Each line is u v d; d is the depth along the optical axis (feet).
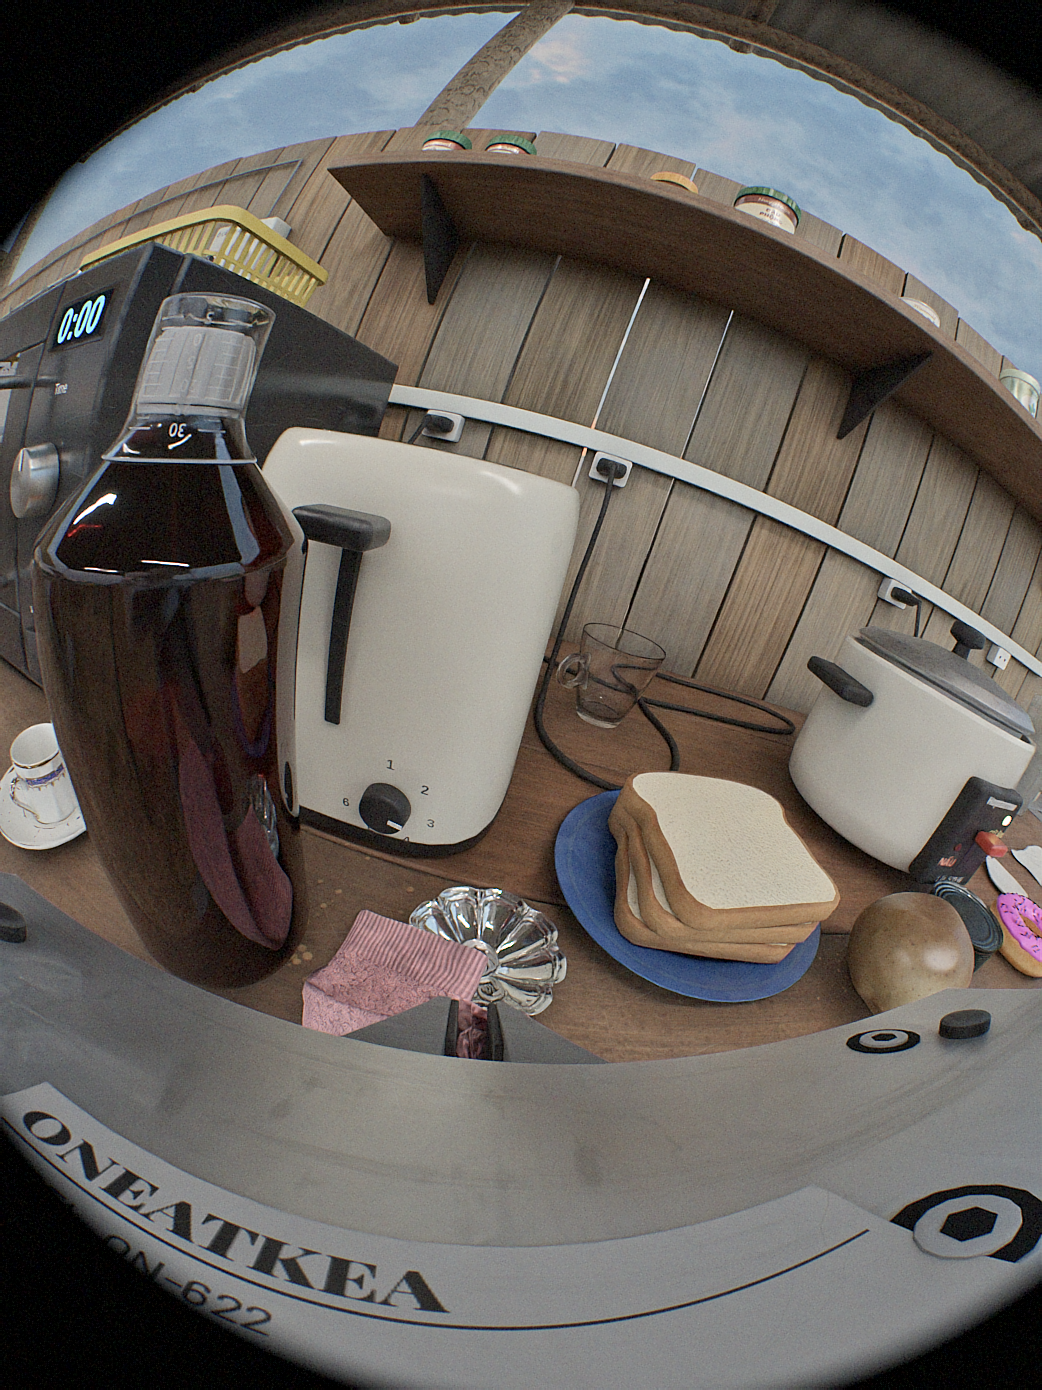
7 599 0.415
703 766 1.437
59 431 0.320
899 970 0.574
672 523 1.988
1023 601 2.155
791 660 2.262
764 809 0.931
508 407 1.704
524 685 0.729
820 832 1.267
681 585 2.101
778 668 2.283
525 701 0.777
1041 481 1.457
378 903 0.632
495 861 0.815
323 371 0.982
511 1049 0.208
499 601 0.597
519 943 0.647
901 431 1.785
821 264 0.966
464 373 1.675
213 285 0.428
